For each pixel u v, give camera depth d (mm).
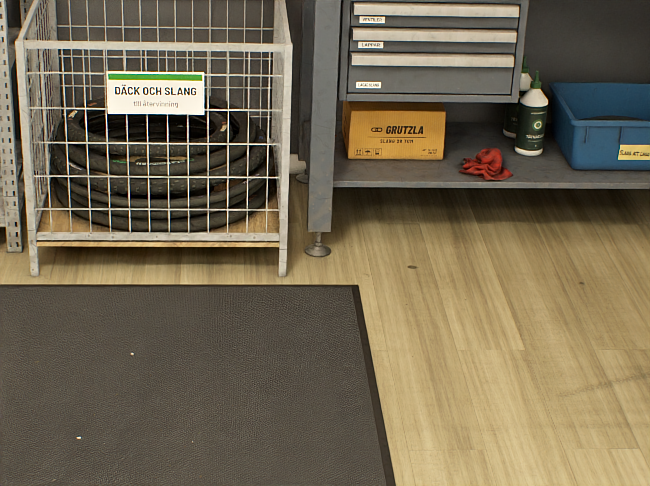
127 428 3224
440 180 4060
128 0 4314
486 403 3390
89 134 3879
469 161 4114
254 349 3566
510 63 3853
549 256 4126
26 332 3601
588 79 4538
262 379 3438
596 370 3548
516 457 3189
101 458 3114
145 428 3227
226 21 4366
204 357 3522
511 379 3494
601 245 4206
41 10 4310
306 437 3218
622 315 3816
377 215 4340
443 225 4293
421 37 3801
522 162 4206
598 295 3916
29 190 3771
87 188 3906
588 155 4139
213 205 3917
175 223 3899
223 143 3753
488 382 3477
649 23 4464
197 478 3060
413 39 3801
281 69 4070
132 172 3862
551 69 4513
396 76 3875
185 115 4226
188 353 3536
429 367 3531
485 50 3858
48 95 4438
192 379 3426
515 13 3787
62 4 4306
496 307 3830
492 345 3643
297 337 3629
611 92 4391
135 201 3847
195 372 3456
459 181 4059
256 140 4139
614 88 4386
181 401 3335
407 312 3786
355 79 3871
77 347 3543
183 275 3932
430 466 3144
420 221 4313
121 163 3870
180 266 3981
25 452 3124
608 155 4143
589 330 3734
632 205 4480
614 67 4525
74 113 4071
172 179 3850
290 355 3546
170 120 4453
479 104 4553
